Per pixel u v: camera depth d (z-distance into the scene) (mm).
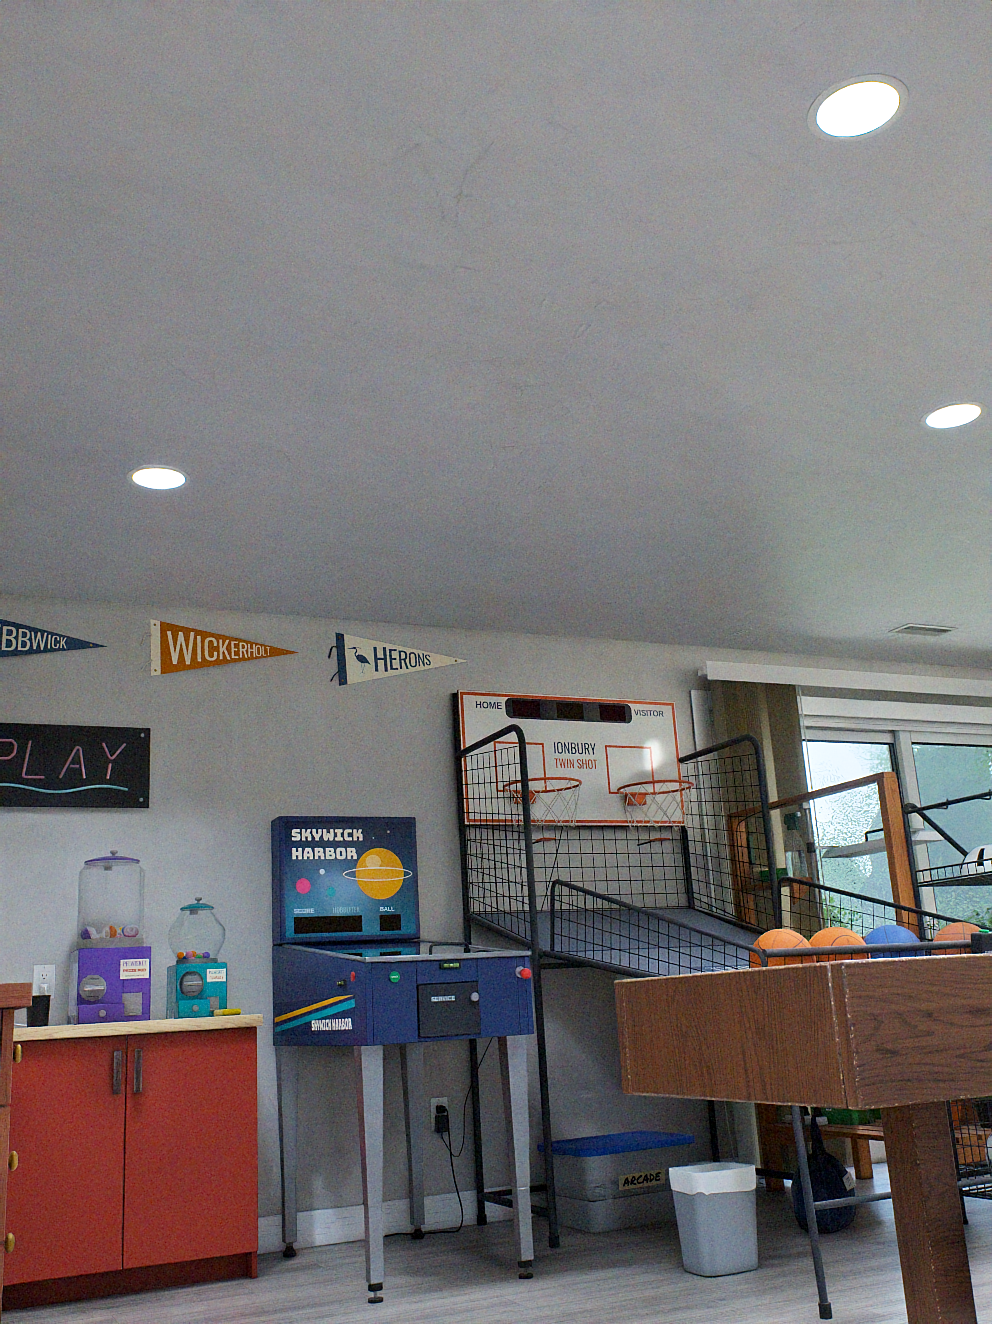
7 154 2340
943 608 5558
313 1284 3847
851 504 4292
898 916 4523
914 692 6418
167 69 2156
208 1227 3953
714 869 5610
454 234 2663
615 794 5433
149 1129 3957
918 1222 1842
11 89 2180
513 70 2207
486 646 5447
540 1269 3865
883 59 2234
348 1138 4647
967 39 2198
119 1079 3929
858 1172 5276
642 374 3310
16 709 4562
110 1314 3607
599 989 5235
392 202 2546
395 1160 4697
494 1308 3401
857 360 3305
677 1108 5238
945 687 6280
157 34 2079
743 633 5758
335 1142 4624
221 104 2246
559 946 4595
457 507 4114
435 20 2085
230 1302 3668
